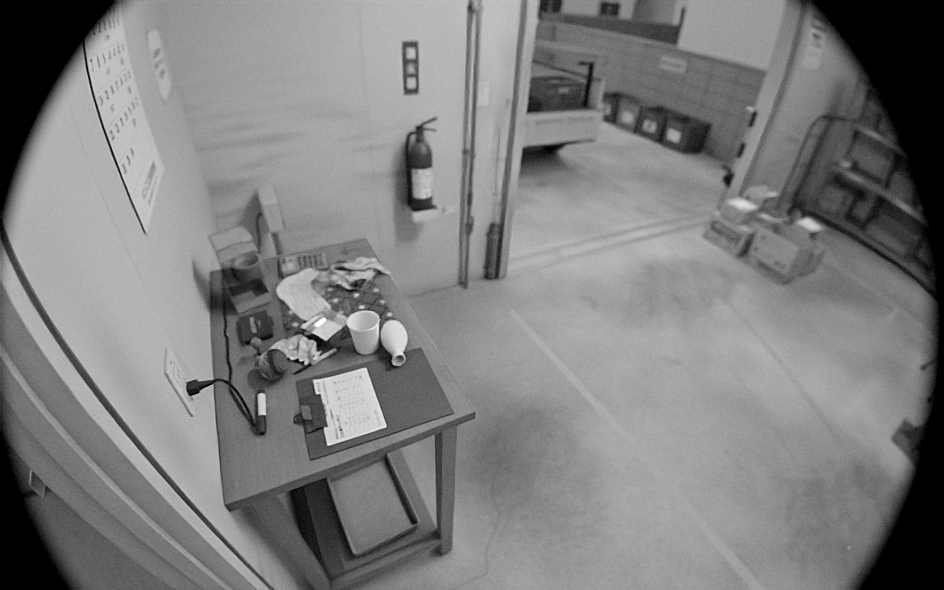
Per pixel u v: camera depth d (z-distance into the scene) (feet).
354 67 5.803
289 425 2.912
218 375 3.231
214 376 3.221
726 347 8.094
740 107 15.917
